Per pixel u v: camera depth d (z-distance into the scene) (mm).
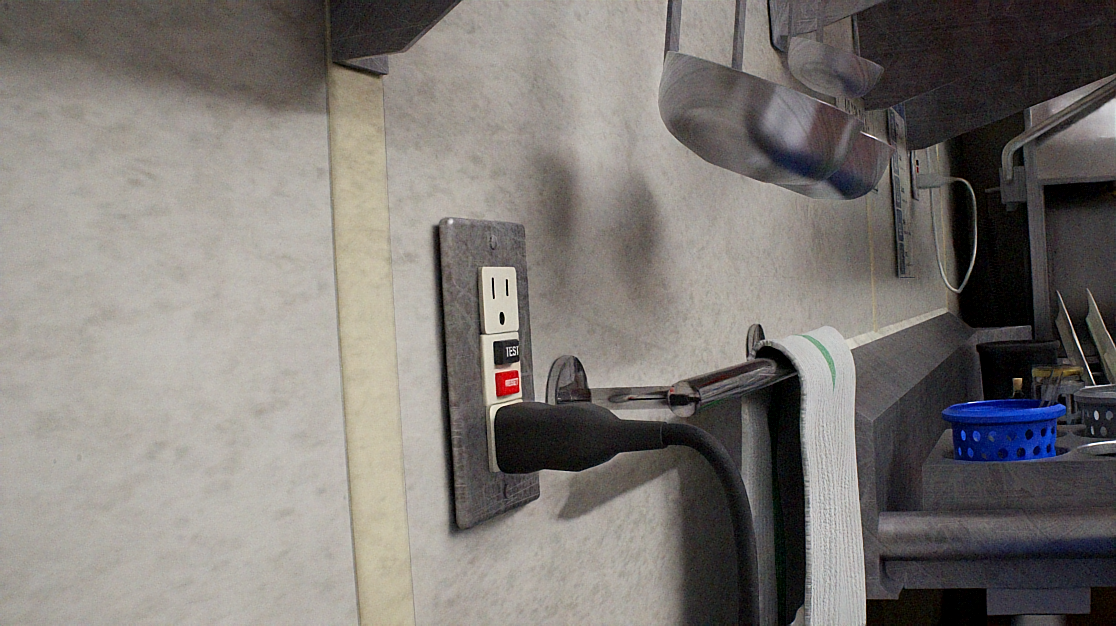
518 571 511
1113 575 983
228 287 341
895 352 1495
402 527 419
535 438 467
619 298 643
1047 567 1004
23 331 268
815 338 785
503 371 484
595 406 473
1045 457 1067
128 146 304
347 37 390
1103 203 3262
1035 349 2278
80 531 281
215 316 335
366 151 409
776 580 772
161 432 311
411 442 434
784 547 783
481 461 466
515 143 530
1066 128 2701
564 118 584
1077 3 1428
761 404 726
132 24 306
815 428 726
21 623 261
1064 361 3255
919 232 2159
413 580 429
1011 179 2723
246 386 346
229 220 343
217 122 339
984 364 2350
